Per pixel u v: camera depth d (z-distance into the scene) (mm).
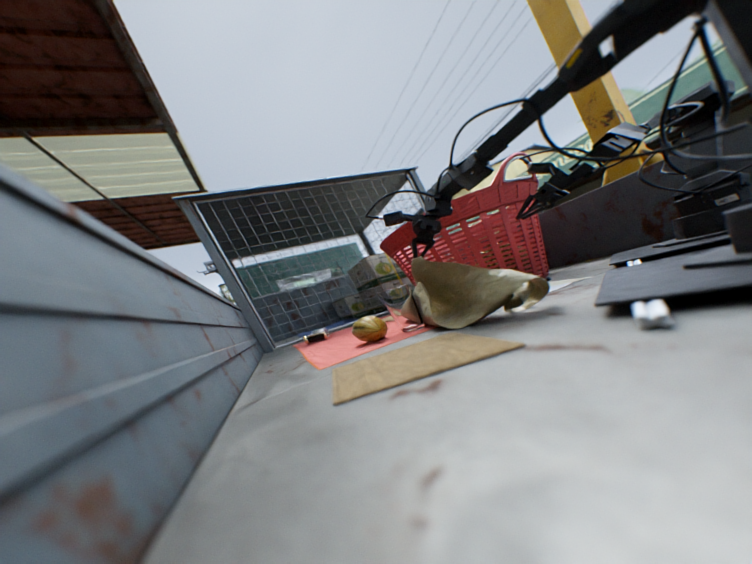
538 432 140
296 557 108
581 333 269
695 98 536
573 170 583
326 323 2504
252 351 911
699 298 268
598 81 1008
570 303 417
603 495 96
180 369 273
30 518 96
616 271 480
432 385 249
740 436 103
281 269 2668
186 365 293
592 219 1009
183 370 279
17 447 100
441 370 276
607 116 1032
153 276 361
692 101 539
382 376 315
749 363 145
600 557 78
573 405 154
